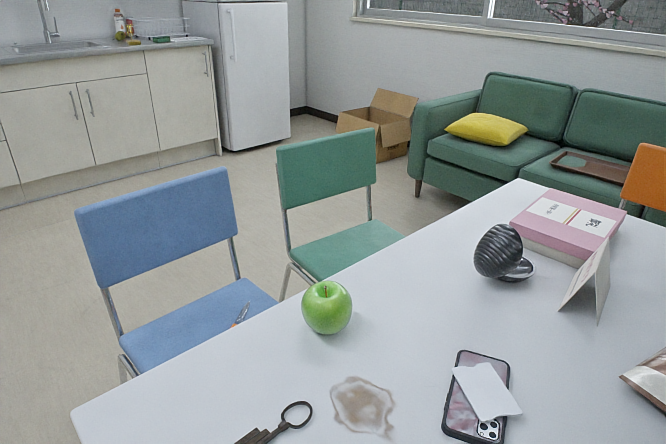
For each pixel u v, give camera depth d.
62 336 1.612
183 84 2.916
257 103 3.285
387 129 3.159
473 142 2.368
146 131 2.865
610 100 2.152
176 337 1.036
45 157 2.509
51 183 2.641
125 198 0.965
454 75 3.079
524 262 0.834
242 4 2.907
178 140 3.044
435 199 2.728
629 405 0.564
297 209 2.571
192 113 3.039
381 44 3.474
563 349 0.656
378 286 0.789
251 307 1.140
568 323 0.708
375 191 2.815
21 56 2.227
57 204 2.572
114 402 0.557
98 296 1.827
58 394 1.381
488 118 2.377
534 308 0.741
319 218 2.478
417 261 0.863
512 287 0.793
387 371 0.615
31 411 1.319
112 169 2.868
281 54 3.265
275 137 3.522
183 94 2.943
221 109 3.247
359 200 2.693
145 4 3.067
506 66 2.778
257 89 3.239
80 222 0.910
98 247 0.946
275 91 3.355
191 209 1.084
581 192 1.905
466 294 0.773
